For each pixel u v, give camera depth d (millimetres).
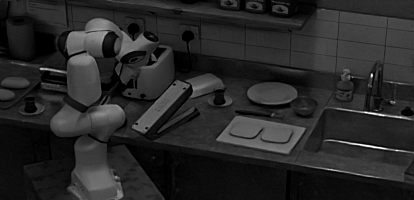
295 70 4701
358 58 4597
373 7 4461
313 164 4154
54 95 4618
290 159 4184
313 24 4570
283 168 4179
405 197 4118
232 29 4693
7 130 4495
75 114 3737
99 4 4538
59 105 4539
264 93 4643
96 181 3855
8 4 4940
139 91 4558
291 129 4367
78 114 3736
